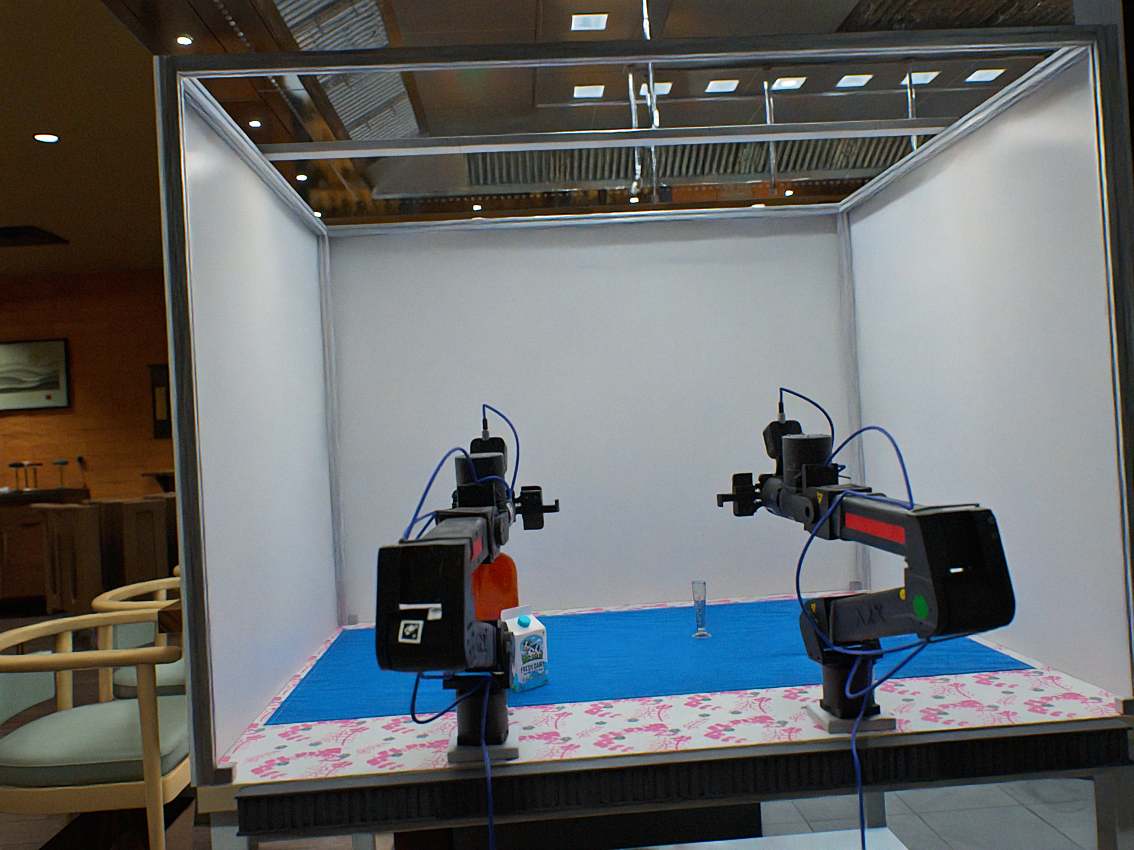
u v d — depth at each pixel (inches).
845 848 75.46
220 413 49.25
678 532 80.44
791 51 44.63
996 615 36.49
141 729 81.24
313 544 70.24
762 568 80.80
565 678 57.34
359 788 41.73
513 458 79.74
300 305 70.40
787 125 60.19
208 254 48.73
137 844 93.74
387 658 35.41
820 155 163.47
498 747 43.85
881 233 74.23
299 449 67.34
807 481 47.70
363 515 78.96
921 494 69.65
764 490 52.10
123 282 282.16
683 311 80.75
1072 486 50.86
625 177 164.30
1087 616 50.17
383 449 79.13
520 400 79.85
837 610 44.85
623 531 80.17
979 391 60.27
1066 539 51.68
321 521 73.65
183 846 94.87
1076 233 49.25
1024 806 103.48
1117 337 45.28
